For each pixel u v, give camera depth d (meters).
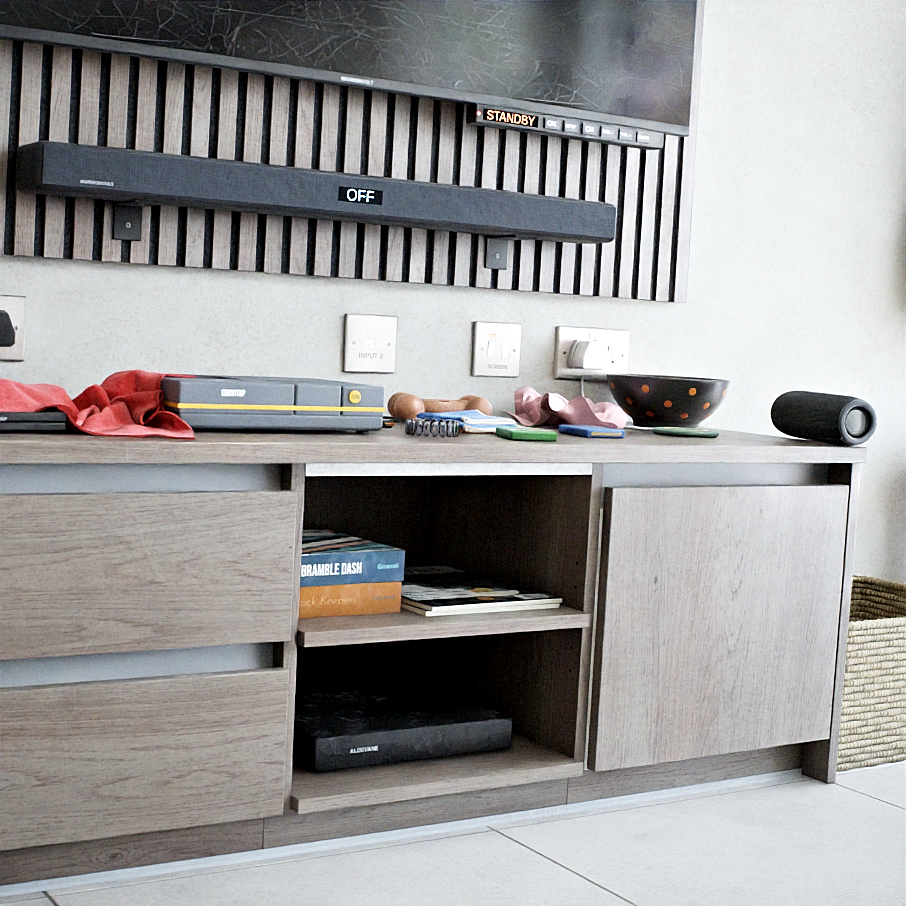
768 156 2.692
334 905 1.711
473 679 2.258
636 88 2.385
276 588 1.761
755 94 2.662
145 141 2.046
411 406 2.213
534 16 2.269
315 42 2.081
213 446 1.690
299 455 1.749
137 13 1.941
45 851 1.698
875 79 2.818
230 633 1.735
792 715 2.237
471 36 2.214
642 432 2.303
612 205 2.358
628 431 2.308
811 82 2.731
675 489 2.071
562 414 2.234
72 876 1.716
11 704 1.605
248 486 1.781
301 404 1.872
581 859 1.910
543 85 2.290
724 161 2.638
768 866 1.917
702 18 2.543
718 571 2.129
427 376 2.358
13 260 1.996
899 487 2.960
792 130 2.717
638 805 2.147
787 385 2.771
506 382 2.438
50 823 1.641
